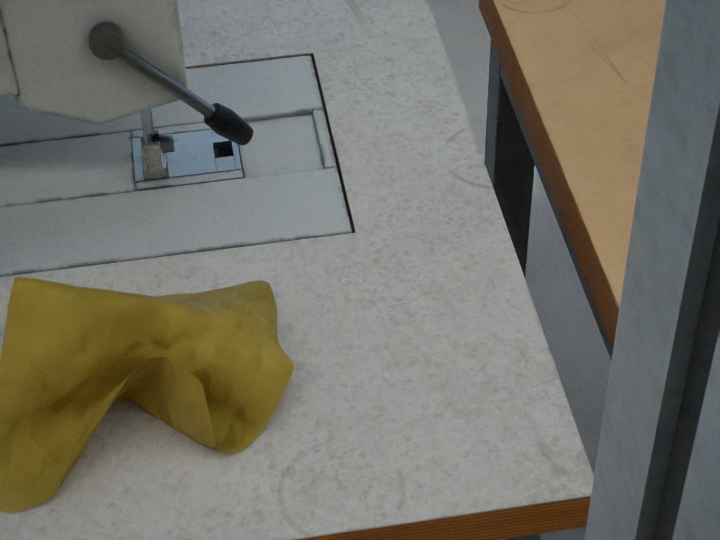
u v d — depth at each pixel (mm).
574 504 821
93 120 937
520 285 940
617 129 1087
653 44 1165
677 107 183
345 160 1035
